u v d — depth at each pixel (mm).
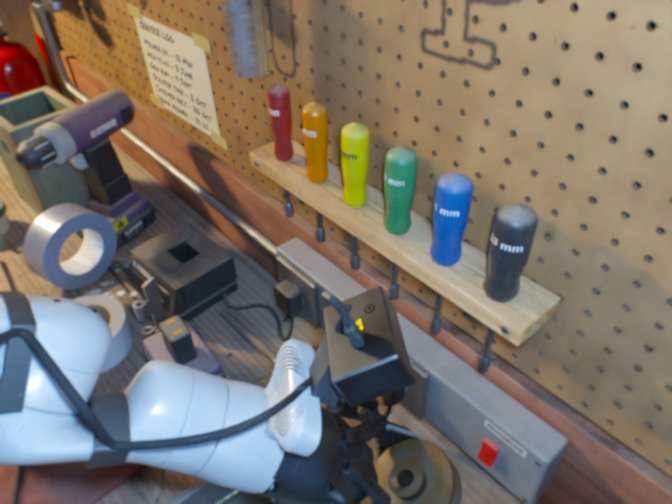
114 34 1011
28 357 331
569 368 526
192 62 828
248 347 836
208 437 345
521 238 442
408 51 504
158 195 1139
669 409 462
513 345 571
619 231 425
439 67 485
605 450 543
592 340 491
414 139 548
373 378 358
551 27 395
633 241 420
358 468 452
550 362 542
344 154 561
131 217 1013
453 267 527
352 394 366
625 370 478
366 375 355
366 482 450
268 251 873
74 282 917
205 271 850
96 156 925
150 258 876
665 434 477
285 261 791
